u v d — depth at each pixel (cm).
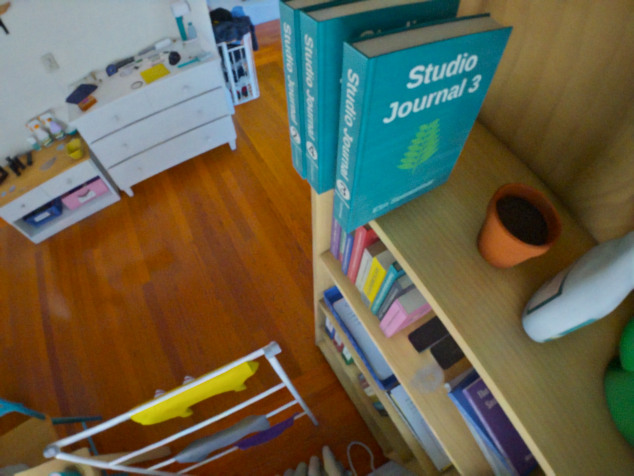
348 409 157.0
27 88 161.6
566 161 40.3
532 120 42.6
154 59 181.4
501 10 37.5
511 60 40.7
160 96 177.5
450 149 38.1
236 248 204.8
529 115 42.7
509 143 48.7
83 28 156.0
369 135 28.1
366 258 60.5
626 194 33.3
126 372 166.7
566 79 34.5
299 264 198.5
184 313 184.4
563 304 27.4
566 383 31.0
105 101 162.6
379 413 117.5
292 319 181.9
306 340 175.9
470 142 49.7
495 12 38.5
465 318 35.9
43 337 175.4
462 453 55.1
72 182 191.3
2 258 204.9
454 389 59.5
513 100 44.0
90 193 213.8
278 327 179.8
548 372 31.9
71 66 169.2
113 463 79.2
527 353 33.2
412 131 30.9
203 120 207.5
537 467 49.6
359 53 21.6
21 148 187.3
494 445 51.4
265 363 170.0
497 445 50.8
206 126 212.6
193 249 205.2
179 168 239.8
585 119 34.7
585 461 26.2
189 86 182.6
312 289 190.4
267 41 330.2
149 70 172.1
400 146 32.0
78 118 157.2
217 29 204.0
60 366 166.7
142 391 161.7
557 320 28.7
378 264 54.7
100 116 165.6
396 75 23.6
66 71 169.6
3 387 157.4
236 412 157.2
